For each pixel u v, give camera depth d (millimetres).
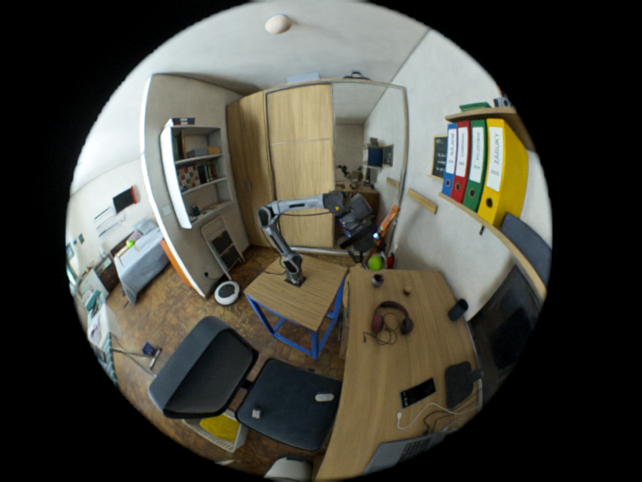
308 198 483
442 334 355
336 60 704
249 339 1039
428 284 614
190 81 489
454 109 299
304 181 1615
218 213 1566
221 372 263
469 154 215
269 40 337
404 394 206
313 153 1417
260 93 1047
